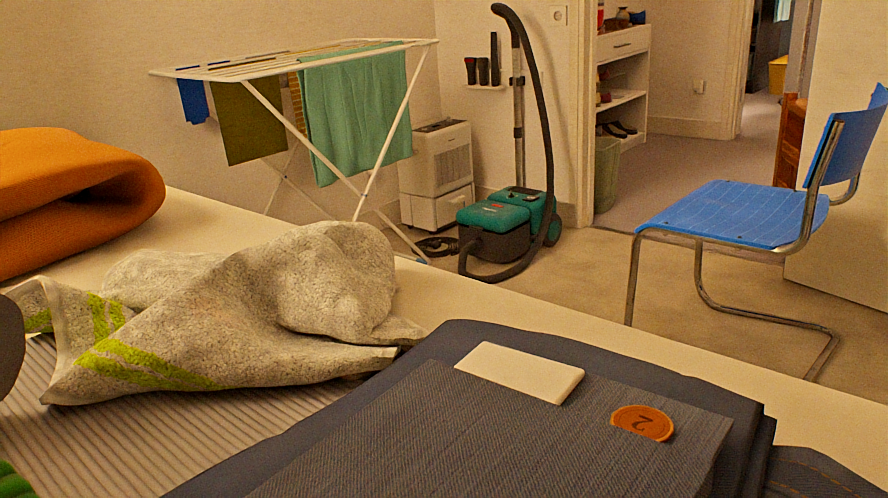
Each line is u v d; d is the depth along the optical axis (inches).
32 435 14.83
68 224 24.80
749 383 14.87
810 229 63.48
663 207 127.93
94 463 13.77
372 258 19.74
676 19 167.02
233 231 26.65
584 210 120.49
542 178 123.40
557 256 110.61
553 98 116.15
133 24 87.51
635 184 141.89
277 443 12.36
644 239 114.39
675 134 176.50
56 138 27.43
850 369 75.76
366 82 95.03
